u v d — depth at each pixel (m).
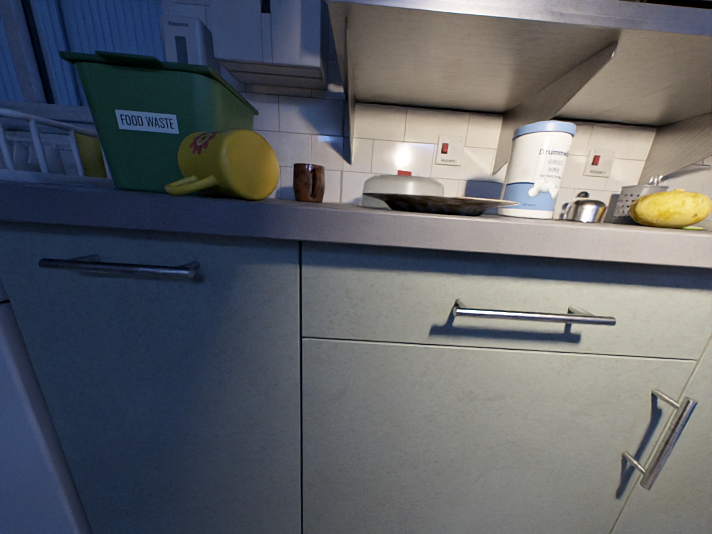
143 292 0.332
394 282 0.330
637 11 0.377
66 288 0.330
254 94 0.757
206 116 0.388
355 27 0.441
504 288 0.334
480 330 0.351
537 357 0.364
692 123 0.704
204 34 0.652
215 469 0.422
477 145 0.801
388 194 0.332
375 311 0.342
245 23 0.600
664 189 0.695
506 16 0.377
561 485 0.438
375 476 0.429
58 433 0.398
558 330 0.352
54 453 0.405
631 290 0.336
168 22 0.631
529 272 0.328
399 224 0.270
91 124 0.786
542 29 0.414
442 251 0.319
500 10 0.375
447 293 0.335
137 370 0.366
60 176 0.461
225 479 0.429
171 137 0.392
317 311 0.341
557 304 0.341
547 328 0.351
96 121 0.382
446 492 0.441
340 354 0.361
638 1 0.404
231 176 0.291
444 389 0.379
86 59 0.354
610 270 0.328
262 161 0.320
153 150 0.397
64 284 0.328
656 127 0.792
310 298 0.336
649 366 0.370
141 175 0.409
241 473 0.425
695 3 0.387
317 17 0.597
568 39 0.432
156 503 0.444
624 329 0.352
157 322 0.345
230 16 0.596
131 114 0.378
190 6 0.696
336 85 0.752
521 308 0.342
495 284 0.332
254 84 0.748
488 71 0.549
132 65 0.359
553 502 0.450
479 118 0.779
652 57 0.463
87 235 0.310
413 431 0.402
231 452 0.412
